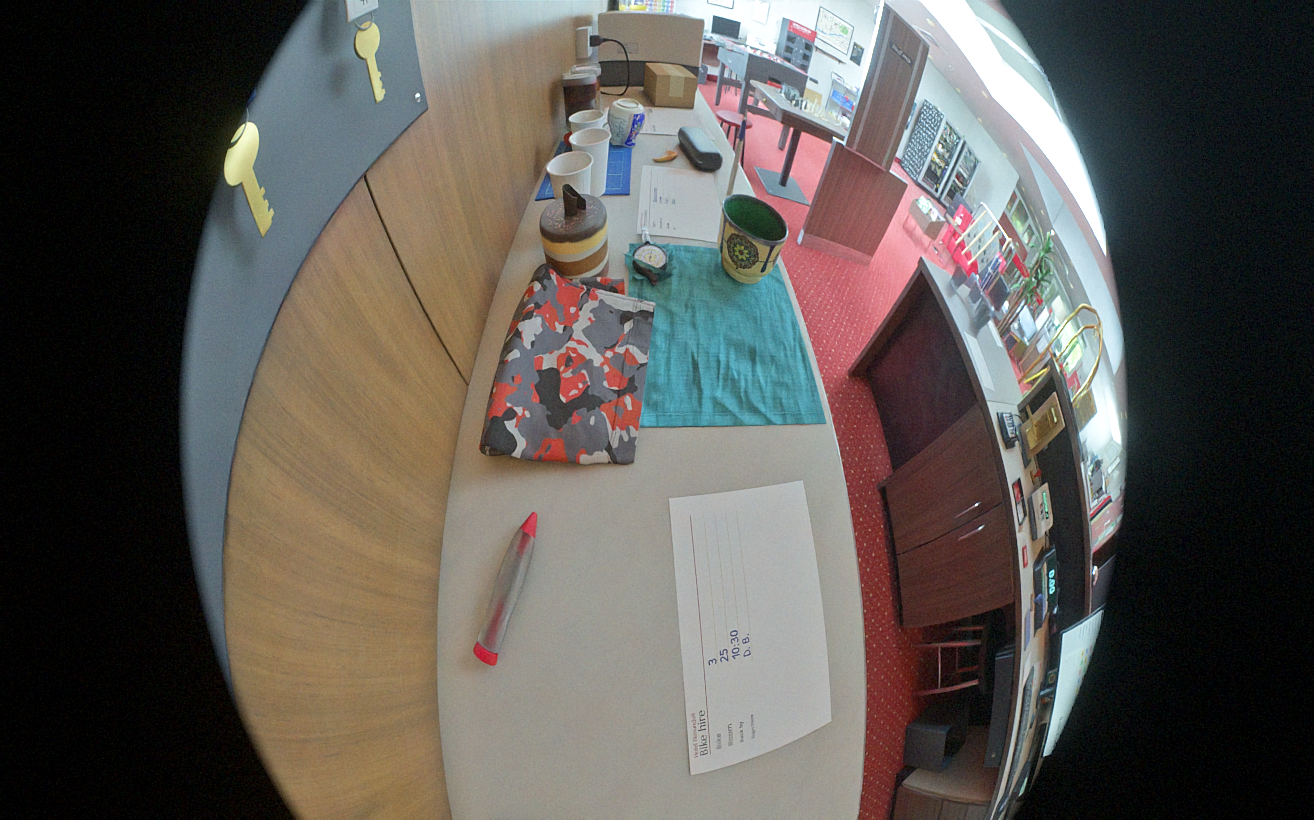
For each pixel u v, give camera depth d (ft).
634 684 0.687
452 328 0.848
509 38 0.779
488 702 0.611
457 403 0.904
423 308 0.679
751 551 0.847
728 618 0.770
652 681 0.693
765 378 1.089
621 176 1.594
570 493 0.881
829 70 11.455
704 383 1.058
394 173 0.435
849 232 5.941
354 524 0.398
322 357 0.312
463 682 0.620
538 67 1.196
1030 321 5.467
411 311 0.617
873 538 3.797
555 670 0.681
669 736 0.631
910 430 3.648
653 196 1.530
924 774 1.613
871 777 2.217
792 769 0.574
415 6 0.224
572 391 0.945
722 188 1.644
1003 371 2.265
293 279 0.186
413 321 0.631
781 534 0.870
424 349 0.696
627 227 1.391
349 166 0.254
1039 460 1.656
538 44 1.098
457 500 0.832
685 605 0.780
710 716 0.656
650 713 0.656
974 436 2.082
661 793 0.555
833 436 1.020
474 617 0.705
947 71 5.771
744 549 0.849
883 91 3.035
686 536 0.855
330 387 0.341
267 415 0.167
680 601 0.784
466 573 0.751
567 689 0.664
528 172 1.392
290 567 0.190
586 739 0.611
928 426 3.240
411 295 0.609
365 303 0.431
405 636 0.508
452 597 0.715
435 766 0.442
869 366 4.692
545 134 1.569
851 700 0.651
